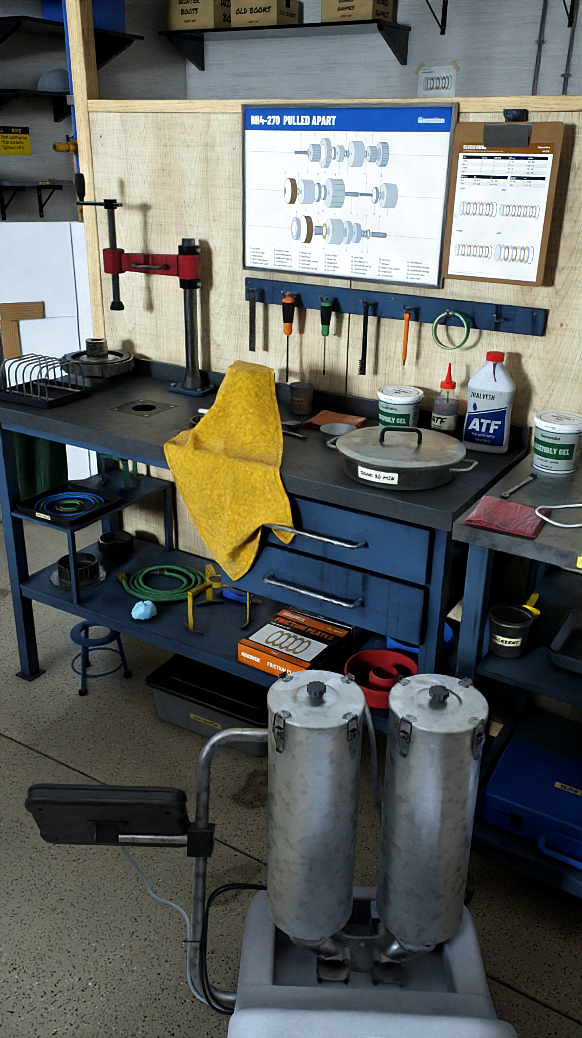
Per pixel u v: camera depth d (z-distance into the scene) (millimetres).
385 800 1419
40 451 2584
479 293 1978
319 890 1424
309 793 1344
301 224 2142
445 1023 1251
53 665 2714
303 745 1311
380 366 2171
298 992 1473
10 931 1812
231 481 1897
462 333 2030
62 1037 1605
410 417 2036
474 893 1920
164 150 2296
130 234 2448
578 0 4133
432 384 2113
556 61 4274
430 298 2024
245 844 2038
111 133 2367
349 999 1458
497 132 1786
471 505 1742
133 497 2536
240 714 2274
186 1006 1663
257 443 1942
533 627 1810
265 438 1946
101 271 2549
